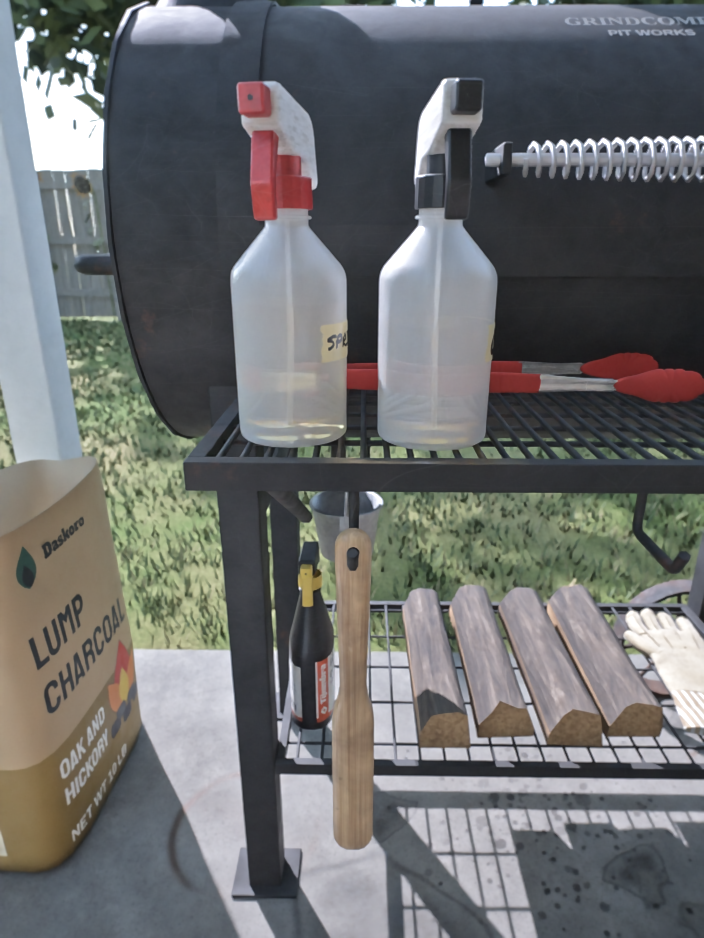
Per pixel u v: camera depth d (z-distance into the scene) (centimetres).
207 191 56.3
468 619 108.6
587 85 56.1
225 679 139.2
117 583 110.4
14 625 82.7
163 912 90.5
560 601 116.4
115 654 108.6
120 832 102.9
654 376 52.9
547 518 222.5
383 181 55.9
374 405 56.6
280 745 88.3
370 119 55.8
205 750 119.6
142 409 366.8
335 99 56.1
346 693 41.7
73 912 90.5
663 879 95.3
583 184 55.7
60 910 90.8
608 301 59.2
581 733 87.6
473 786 111.7
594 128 55.5
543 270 57.5
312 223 56.8
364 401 54.7
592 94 55.9
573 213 56.2
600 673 96.5
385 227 56.3
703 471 38.6
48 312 112.4
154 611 163.9
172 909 90.9
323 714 90.2
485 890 93.7
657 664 102.3
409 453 41.0
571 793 110.2
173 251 57.8
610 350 62.4
